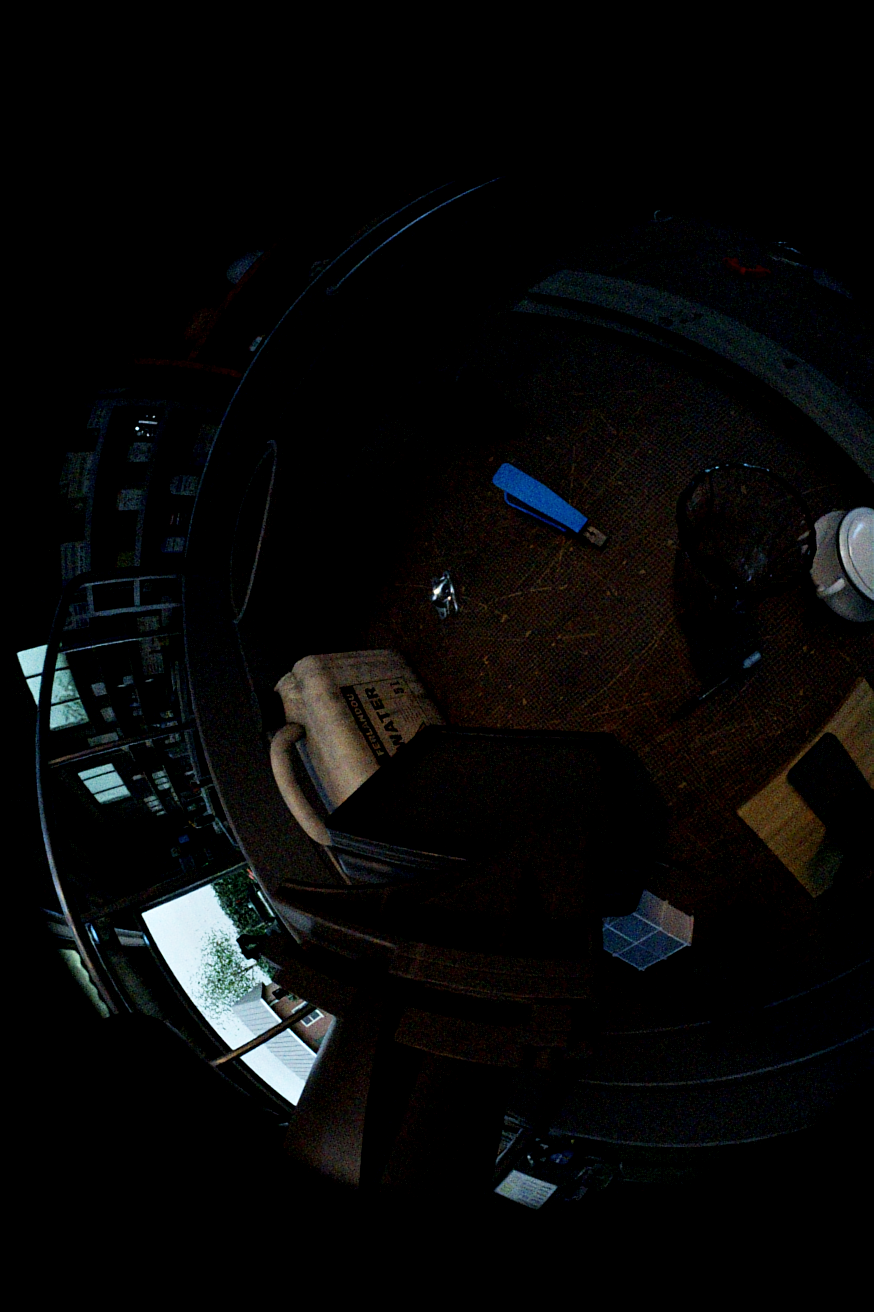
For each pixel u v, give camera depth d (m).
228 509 0.365
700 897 0.323
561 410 0.299
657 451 0.264
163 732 0.241
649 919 0.312
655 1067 0.197
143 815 1.917
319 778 0.337
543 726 0.392
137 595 0.750
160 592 1.086
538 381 0.300
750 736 0.278
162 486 0.649
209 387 0.440
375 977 0.062
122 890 1.131
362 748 0.321
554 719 0.383
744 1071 0.108
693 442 0.242
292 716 0.317
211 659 0.354
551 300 0.219
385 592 0.489
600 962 0.052
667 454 0.260
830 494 0.180
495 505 0.369
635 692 0.332
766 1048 0.122
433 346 0.340
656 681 0.319
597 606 0.335
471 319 0.309
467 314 0.292
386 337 0.272
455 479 0.390
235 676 0.380
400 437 0.427
